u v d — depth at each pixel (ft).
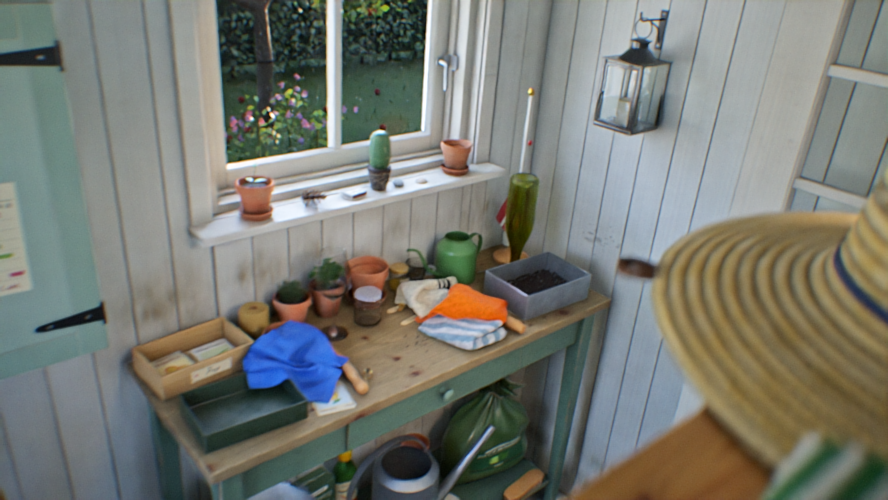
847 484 0.640
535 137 7.278
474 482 7.486
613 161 6.626
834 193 4.783
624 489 0.837
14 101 3.705
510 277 6.654
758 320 1.126
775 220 1.566
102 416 5.308
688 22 5.733
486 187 7.104
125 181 4.739
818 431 0.908
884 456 0.864
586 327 6.679
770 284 1.223
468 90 6.572
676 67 5.911
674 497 0.831
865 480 0.645
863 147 4.999
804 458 0.681
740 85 5.544
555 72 6.873
